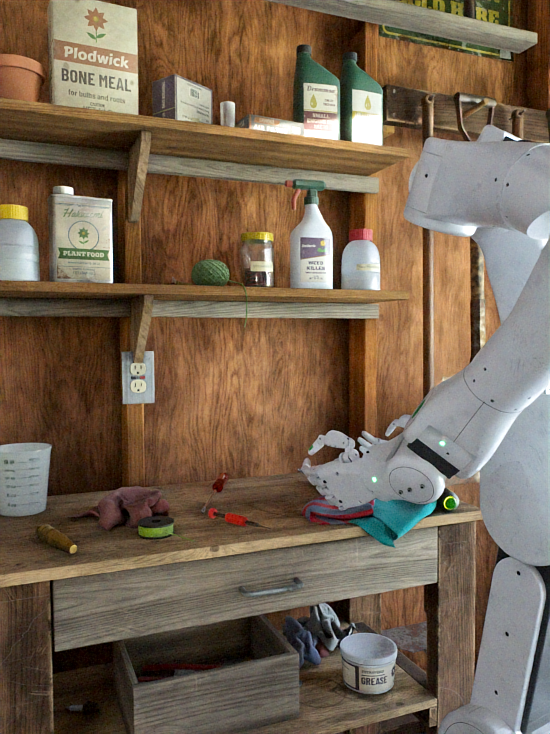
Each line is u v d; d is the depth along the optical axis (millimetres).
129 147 1353
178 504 1284
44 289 1158
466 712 982
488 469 931
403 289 1786
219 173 1459
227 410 1603
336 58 1680
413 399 1813
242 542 1045
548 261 612
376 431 1670
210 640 1334
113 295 1268
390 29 1736
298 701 1162
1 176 1387
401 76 1757
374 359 1658
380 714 1177
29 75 1189
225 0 1560
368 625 1566
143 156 1269
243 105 1588
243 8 1578
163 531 1067
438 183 755
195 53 1537
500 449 913
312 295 1361
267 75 1609
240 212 1596
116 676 1227
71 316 1360
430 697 1227
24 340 1417
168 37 1511
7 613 926
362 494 923
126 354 1375
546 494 854
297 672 1159
